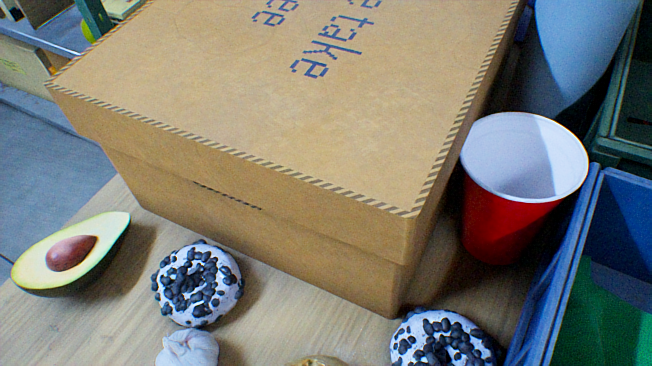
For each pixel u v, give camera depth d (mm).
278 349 399
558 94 438
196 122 328
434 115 316
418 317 378
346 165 293
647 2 531
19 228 1581
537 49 423
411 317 387
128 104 345
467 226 414
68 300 442
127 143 373
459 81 336
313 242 362
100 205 512
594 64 409
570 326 348
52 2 1290
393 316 403
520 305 408
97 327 423
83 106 360
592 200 329
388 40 372
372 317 411
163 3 433
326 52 368
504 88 585
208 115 331
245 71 360
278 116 326
